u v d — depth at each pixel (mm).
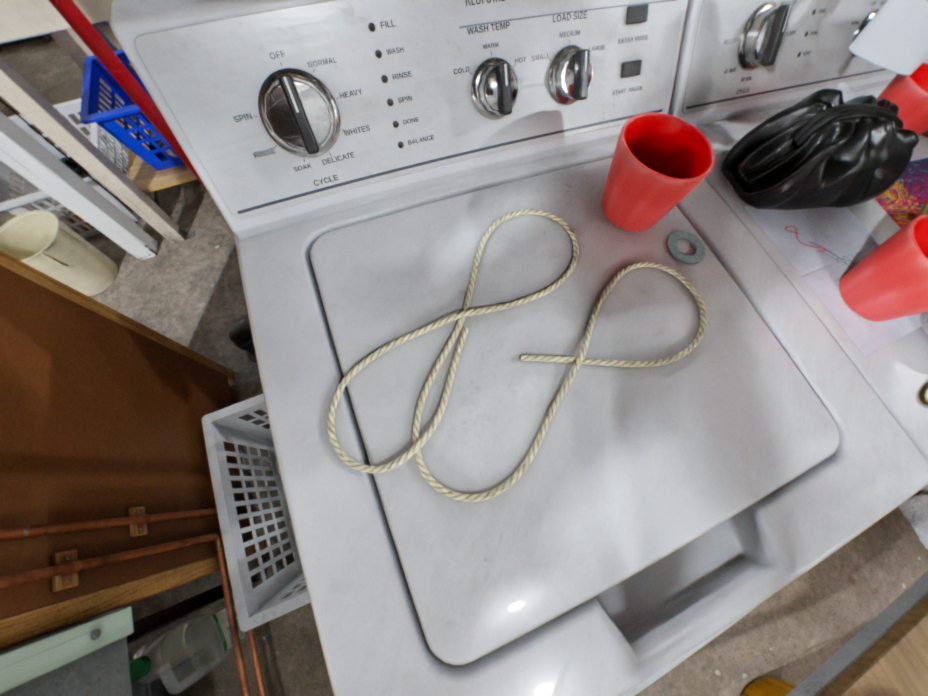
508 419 331
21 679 396
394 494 302
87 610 515
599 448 326
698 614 291
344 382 330
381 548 289
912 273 339
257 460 1157
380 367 343
